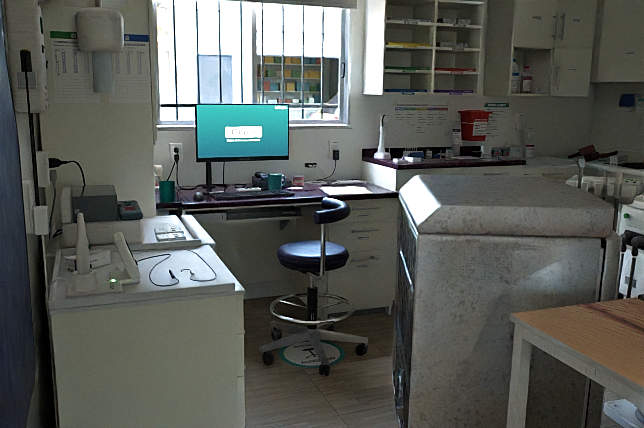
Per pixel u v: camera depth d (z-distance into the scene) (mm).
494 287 1899
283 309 3708
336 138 3912
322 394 2672
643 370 1284
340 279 3459
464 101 4199
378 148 3880
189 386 1431
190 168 3616
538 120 4452
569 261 1870
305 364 2964
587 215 1853
